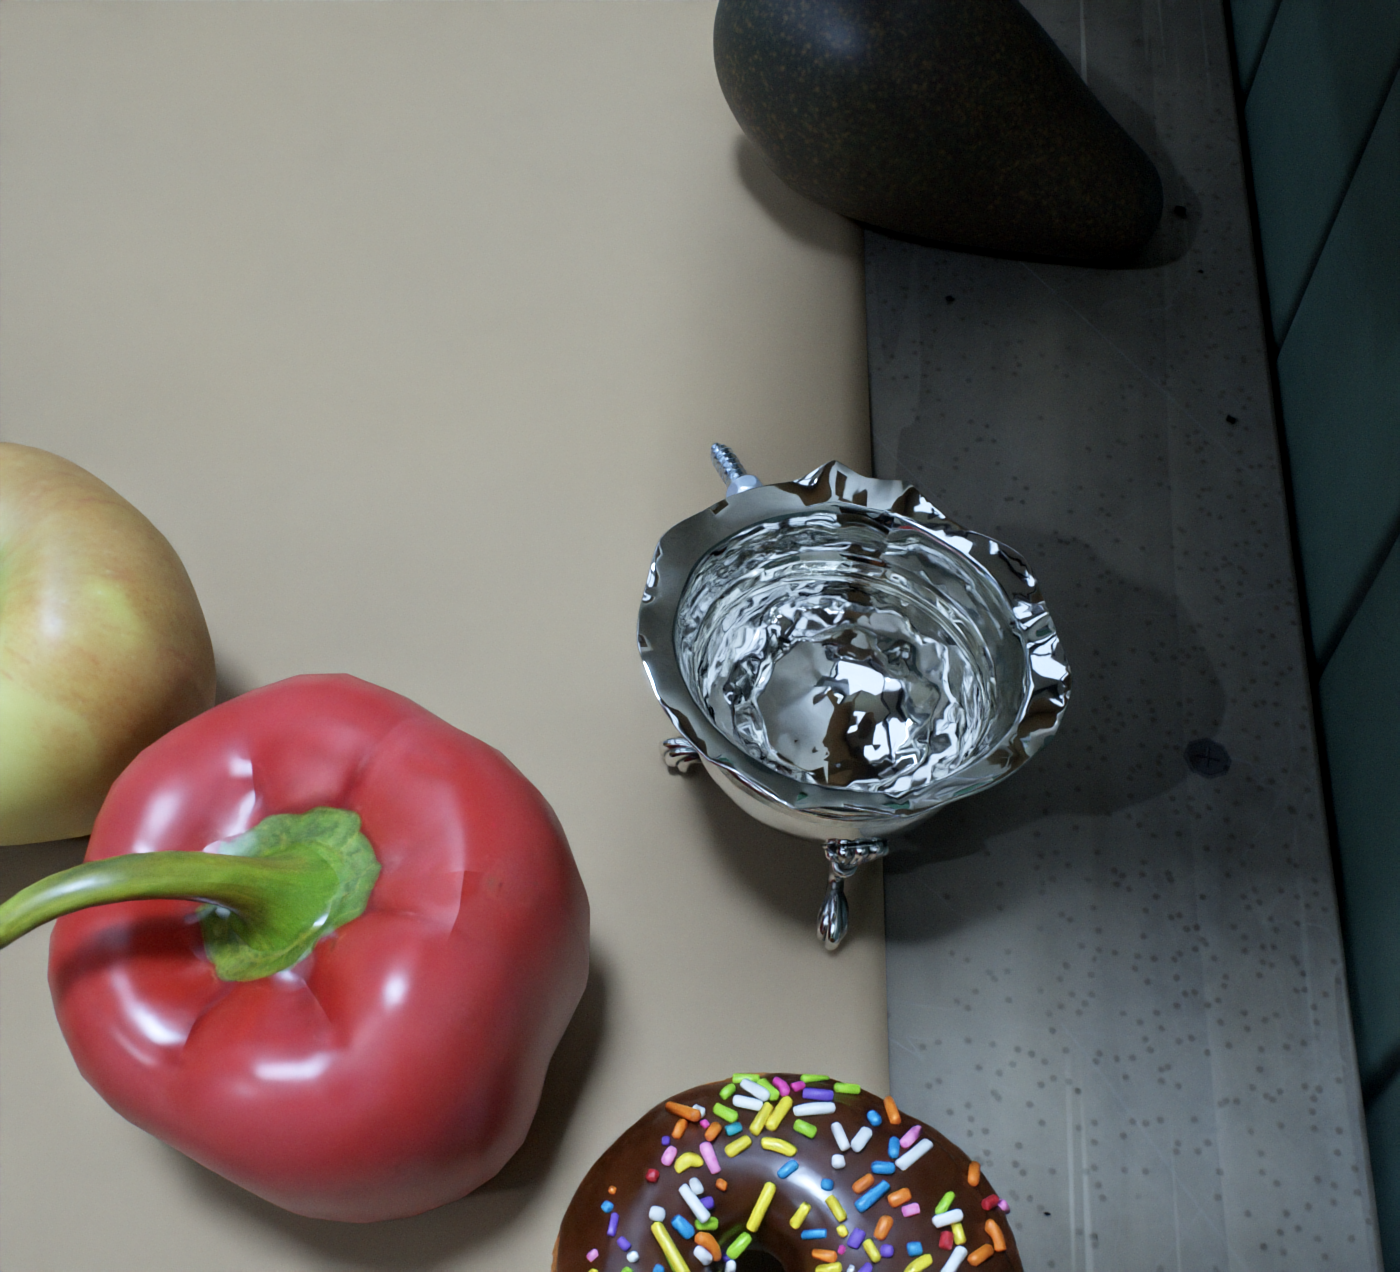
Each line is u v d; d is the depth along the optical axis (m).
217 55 0.498
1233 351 0.458
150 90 0.489
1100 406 0.445
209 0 0.511
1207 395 0.449
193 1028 0.280
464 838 0.287
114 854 0.295
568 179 0.479
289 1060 0.273
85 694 0.315
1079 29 0.527
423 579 0.404
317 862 0.291
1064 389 0.448
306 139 0.482
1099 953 0.363
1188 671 0.402
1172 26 0.530
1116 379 0.450
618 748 0.382
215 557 0.404
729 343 0.449
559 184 0.477
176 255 0.455
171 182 0.470
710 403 0.437
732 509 0.347
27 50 0.495
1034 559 0.417
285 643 0.392
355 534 0.409
